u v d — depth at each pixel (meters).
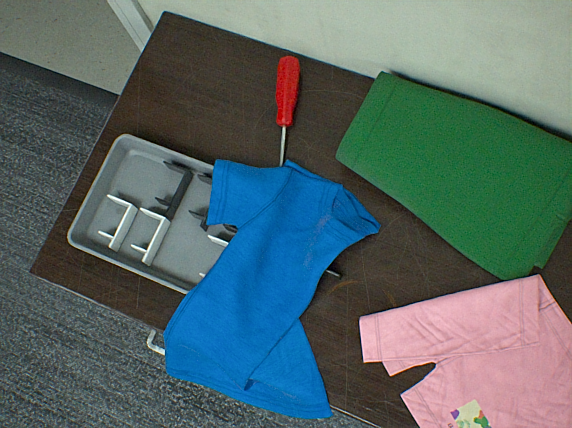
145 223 1.086
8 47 2.176
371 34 0.982
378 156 0.987
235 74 1.133
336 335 1.004
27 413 1.872
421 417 0.957
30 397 1.882
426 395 0.964
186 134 1.118
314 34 1.050
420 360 0.977
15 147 2.082
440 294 0.998
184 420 1.808
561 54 0.843
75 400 1.862
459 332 0.976
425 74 1.024
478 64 0.940
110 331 1.897
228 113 1.117
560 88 0.912
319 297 1.021
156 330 1.047
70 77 2.116
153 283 1.063
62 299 1.940
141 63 1.163
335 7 0.956
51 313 1.934
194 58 1.151
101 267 1.082
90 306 1.923
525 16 0.805
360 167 1.005
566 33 0.803
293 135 1.091
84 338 1.902
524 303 0.966
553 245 0.985
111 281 1.073
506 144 0.964
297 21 1.035
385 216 1.038
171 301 1.052
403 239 1.025
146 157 1.114
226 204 1.042
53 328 1.922
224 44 1.149
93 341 1.896
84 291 1.076
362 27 0.975
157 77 1.152
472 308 0.976
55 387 1.879
